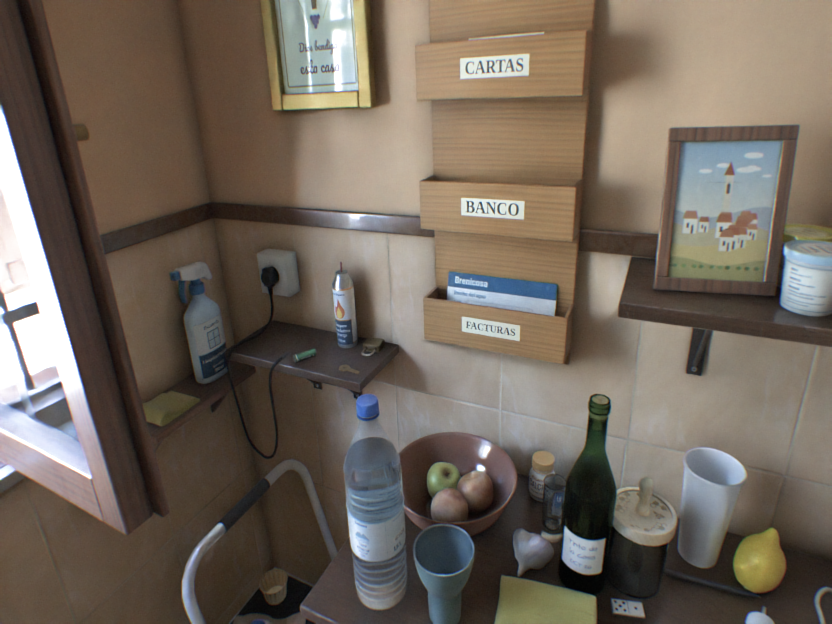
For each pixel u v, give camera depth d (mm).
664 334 867
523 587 791
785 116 699
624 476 986
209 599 1407
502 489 970
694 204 682
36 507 961
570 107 801
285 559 1609
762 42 685
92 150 978
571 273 886
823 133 687
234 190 1203
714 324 642
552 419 1017
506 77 773
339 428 1302
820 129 687
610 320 901
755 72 699
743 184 661
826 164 696
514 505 997
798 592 800
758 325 620
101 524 1087
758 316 627
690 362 857
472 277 971
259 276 1257
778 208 652
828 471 819
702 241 687
